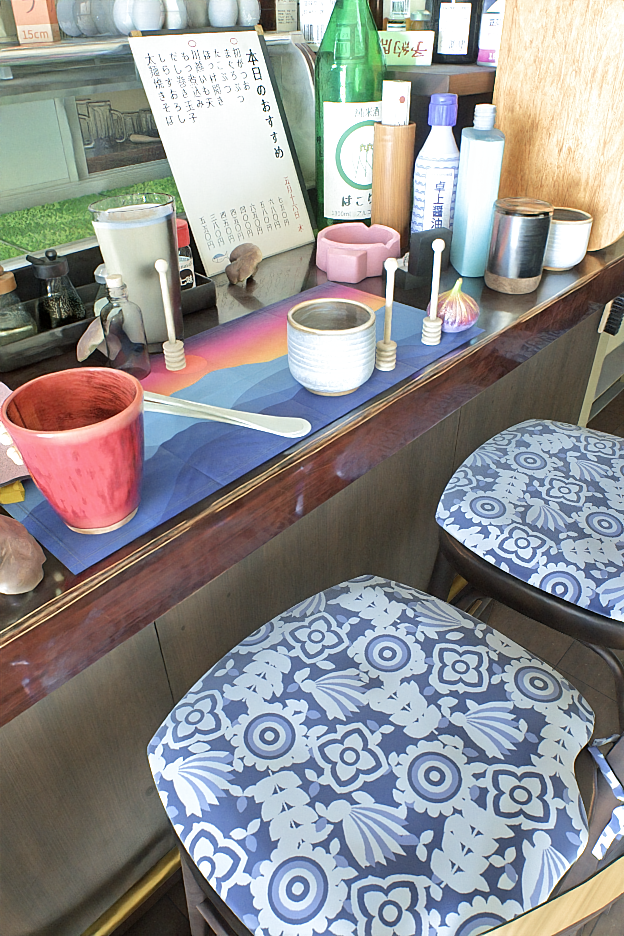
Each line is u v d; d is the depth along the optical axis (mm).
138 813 960
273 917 514
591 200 922
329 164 946
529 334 793
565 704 666
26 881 825
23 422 435
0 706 401
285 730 648
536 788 592
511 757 618
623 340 2145
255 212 926
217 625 920
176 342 648
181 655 885
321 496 584
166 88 817
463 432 1289
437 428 1195
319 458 558
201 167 861
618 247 981
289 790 594
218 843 561
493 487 962
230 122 887
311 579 1068
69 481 411
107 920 891
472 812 575
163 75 813
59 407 460
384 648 729
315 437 556
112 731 837
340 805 582
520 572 838
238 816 575
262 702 671
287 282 862
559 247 864
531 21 876
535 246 783
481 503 932
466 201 826
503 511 917
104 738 831
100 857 930
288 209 967
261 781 601
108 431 399
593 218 931
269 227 945
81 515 435
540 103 916
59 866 865
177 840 596
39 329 734
